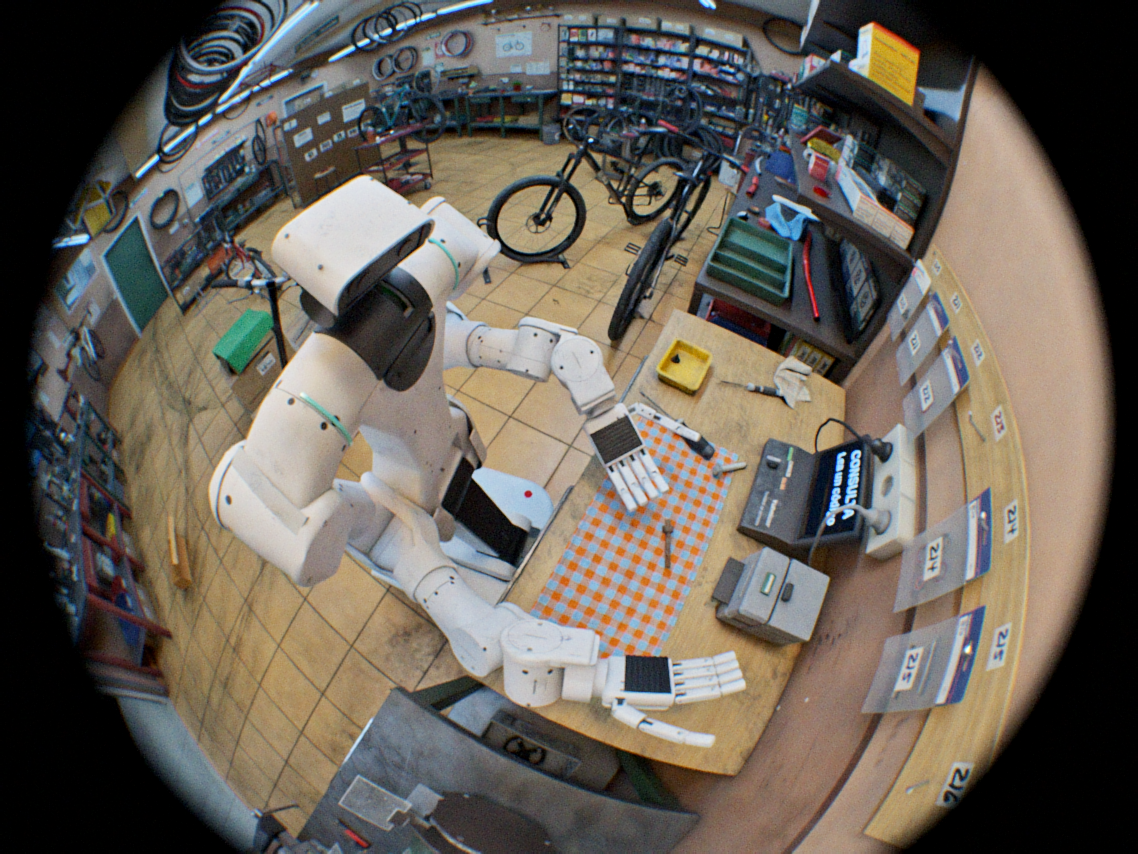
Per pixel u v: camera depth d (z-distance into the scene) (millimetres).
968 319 301
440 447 579
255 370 1419
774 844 131
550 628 411
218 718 679
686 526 665
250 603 1214
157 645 733
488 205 3188
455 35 3483
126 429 1686
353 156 3945
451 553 1038
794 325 874
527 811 355
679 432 614
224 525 243
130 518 1189
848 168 724
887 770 105
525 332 621
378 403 352
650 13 2436
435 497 621
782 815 188
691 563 626
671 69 3059
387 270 286
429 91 4423
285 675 1048
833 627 462
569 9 2715
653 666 389
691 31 2420
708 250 2804
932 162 348
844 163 818
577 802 372
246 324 1388
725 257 976
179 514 1383
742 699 476
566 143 4506
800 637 439
